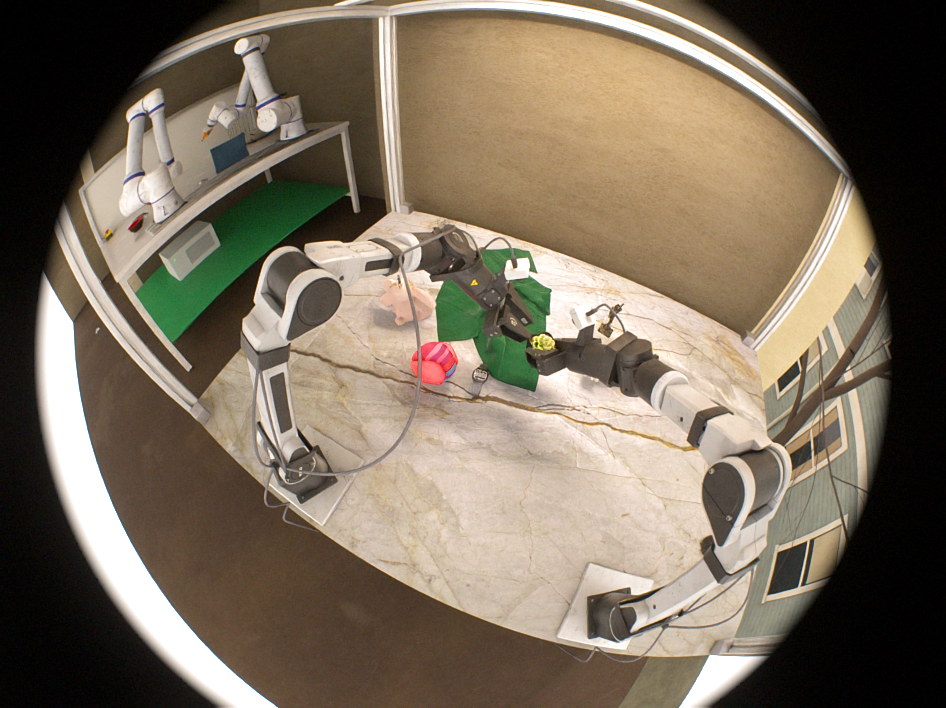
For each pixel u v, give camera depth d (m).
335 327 0.774
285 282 0.287
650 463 0.584
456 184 1.040
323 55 1.581
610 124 0.657
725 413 0.253
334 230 2.323
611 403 0.671
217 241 1.838
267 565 0.954
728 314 0.864
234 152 1.365
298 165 2.670
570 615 0.402
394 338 0.759
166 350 1.562
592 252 1.002
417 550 0.484
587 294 0.883
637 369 0.392
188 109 1.252
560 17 0.451
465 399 0.669
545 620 0.408
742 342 0.809
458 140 0.901
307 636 0.795
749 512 0.174
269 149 1.446
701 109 0.474
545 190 0.915
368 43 1.445
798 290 0.556
